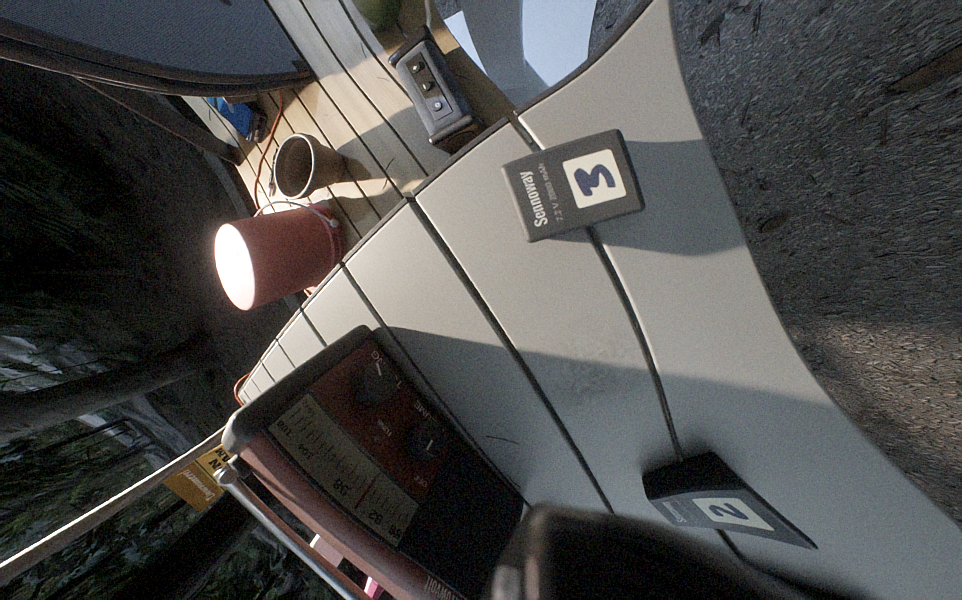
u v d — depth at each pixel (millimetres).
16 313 1717
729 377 115
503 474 206
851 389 625
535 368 158
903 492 114
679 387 128
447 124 286
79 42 262
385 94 347
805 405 109
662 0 78
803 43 456
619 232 114
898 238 512
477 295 158
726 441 128
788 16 453
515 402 172
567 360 149
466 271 150
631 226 110
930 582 127
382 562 103
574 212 100
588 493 185
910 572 128
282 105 403
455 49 288
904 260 522
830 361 610
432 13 279
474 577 125
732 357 111
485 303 162
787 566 149
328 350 149
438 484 153
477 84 303
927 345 566
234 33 312
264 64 321
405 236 153
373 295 178
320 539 308
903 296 541
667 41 79
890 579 132
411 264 159
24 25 254
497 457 199
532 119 107
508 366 163
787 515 135
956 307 537
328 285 190
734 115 492
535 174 100
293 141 339
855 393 627
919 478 675
